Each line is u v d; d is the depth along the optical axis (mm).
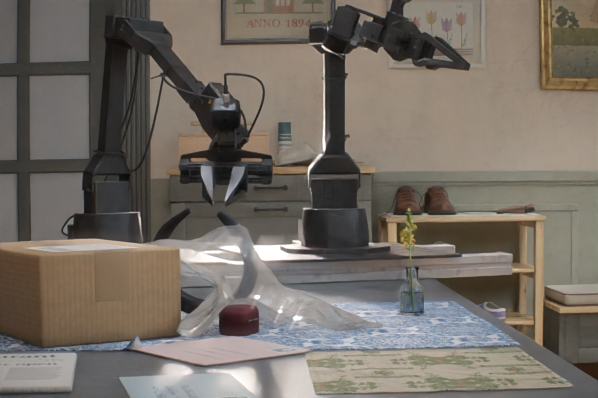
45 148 4835
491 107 4774
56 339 1379
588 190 4804
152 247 1486
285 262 2112
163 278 1459
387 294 1958
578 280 4818
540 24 4745
